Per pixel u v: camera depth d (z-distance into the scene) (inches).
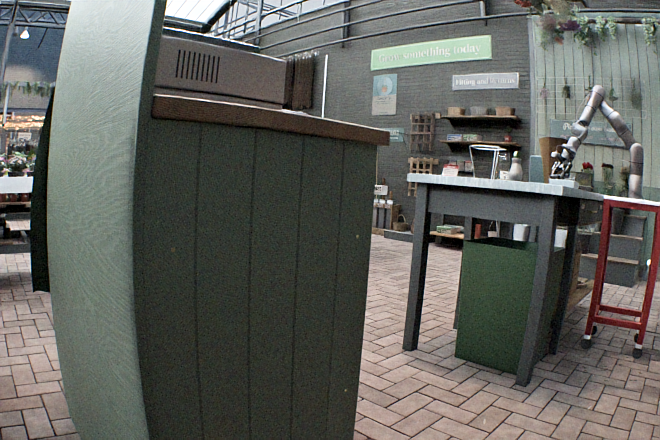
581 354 82.77
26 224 217.59
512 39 214.87
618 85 174.49
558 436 51.59
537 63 206.14
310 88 326.32
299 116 26.55
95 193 25.63
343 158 29.97
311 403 30.72
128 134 20.55
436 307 120.99
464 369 78.22
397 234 257.42
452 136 238.27
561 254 77.85
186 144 21.75
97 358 28.44
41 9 318.20
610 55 175.12
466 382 72.38
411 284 86.75
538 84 207.29
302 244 28.34
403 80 270.63
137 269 20.57
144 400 21.25
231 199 24.19
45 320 80.94
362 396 67.03
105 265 24.27
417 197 85.12
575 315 112.80
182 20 435.36
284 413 28.91
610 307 91.59
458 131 245.30
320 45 315.70
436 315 113.46
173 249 21.90
